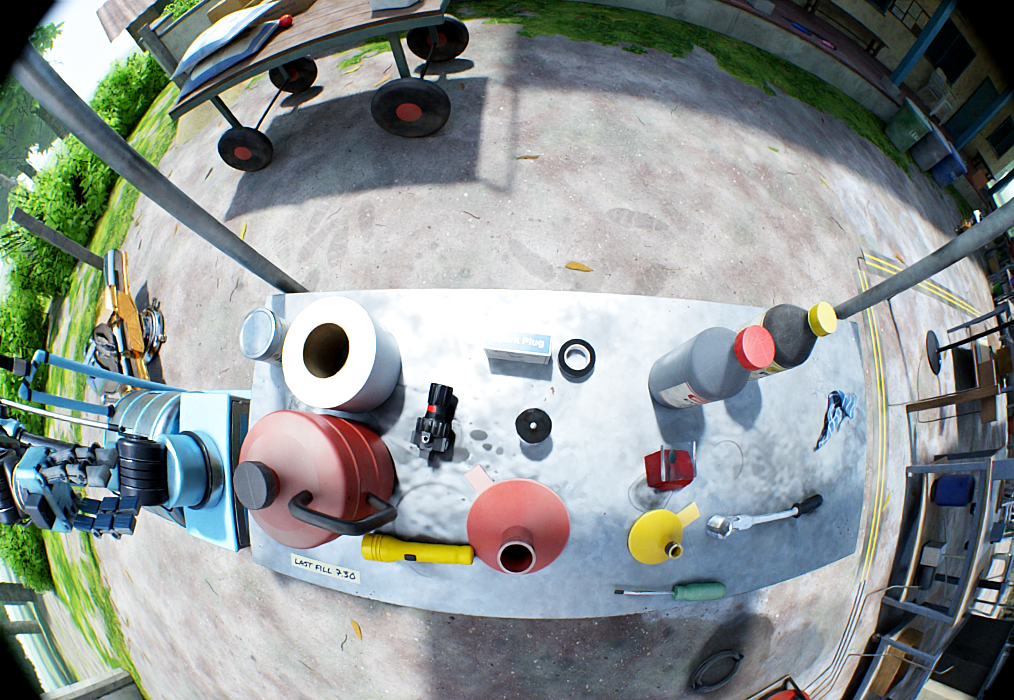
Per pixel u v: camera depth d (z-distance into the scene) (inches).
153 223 63.58
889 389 47.05
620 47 66.89
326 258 56.04
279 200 59.75
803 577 41.50
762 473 19.45
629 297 22.07
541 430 18.29
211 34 25.41
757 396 20.48
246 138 50.50
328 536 13.45
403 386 21.48
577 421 20.73
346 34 33.30
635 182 56.84
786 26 54.76
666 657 40.84
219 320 55.03
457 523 19.79
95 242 68.65
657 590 18.36
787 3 64.25
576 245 54.55
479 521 18.61
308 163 61.33
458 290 22.54
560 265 53.95
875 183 58.32
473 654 42.68
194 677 37.67
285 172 61.39
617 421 20.63
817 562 17.53
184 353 54.18
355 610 44.42
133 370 43.05
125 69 59.20
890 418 45.80
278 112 67.17
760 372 16.87
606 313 21.91
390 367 19.94
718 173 57.30
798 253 53.57
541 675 41.43
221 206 61.24
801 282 52.37
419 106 51.92
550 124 60.19
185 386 52.76
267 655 41.61
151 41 38.14
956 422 42.46
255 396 21.71
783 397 20.35
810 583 40.99
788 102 63.88
